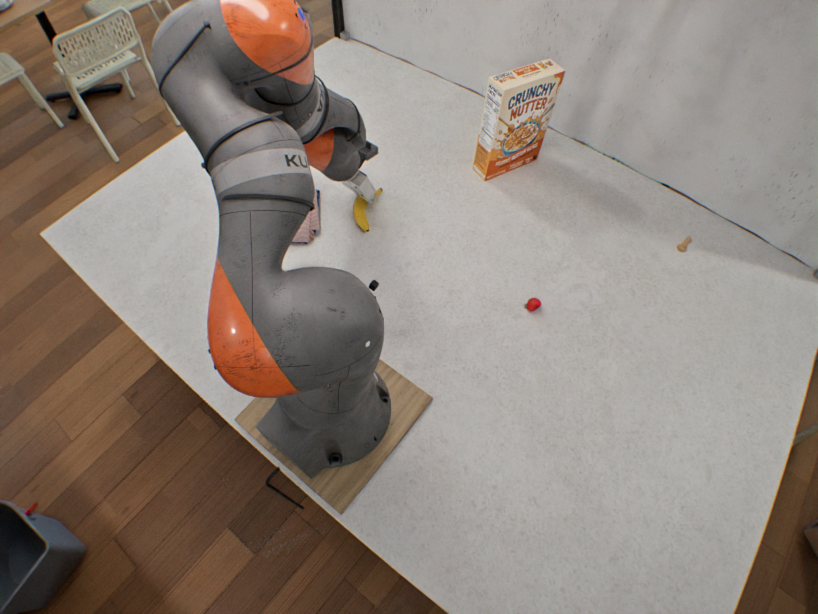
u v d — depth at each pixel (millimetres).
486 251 1203
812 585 1464
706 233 1257
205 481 1648
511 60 1384
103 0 2692
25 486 1600
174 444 1714
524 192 1316
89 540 1519
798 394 1007
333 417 759
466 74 1537
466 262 1183
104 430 1730
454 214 1266
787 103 983
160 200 1278
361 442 874
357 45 1707
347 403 741
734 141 1132
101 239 1203
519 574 819
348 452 872
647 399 1000
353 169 1069
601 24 1141
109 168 2487
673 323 1102
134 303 1101
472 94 1554
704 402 997
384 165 1361
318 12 3404
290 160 586
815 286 1172
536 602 794
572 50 1246
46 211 2319
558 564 828
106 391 1813
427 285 1144
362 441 874
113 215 1248
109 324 1974
